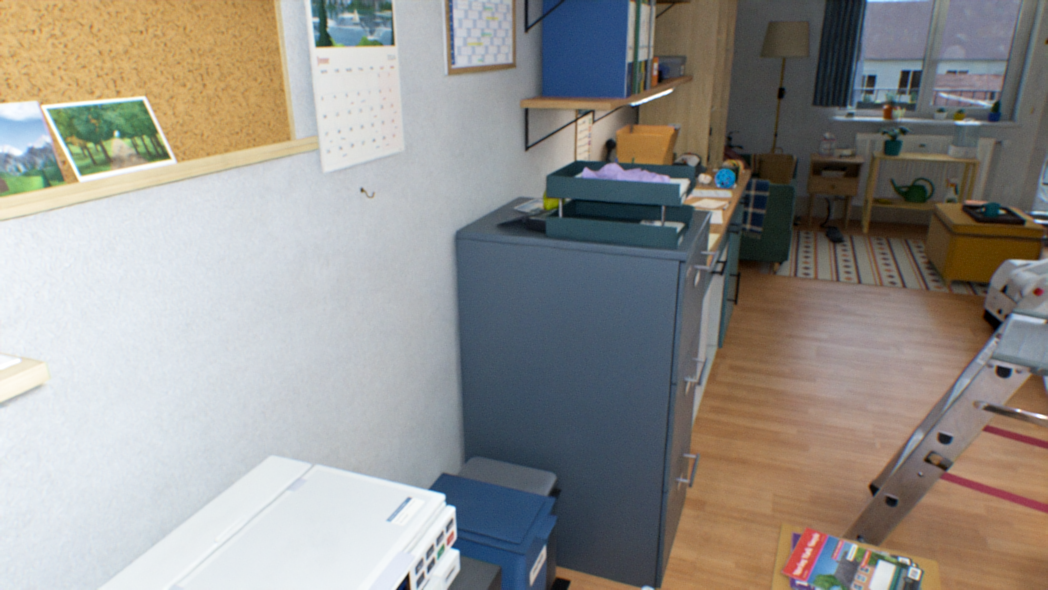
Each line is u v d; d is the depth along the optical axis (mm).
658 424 1870
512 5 2089
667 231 1712
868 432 2874
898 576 1693
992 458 2691
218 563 938
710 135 4099
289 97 1227
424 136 1714
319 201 1363
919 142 5753
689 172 1894
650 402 1858
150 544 1079
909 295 4387
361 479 1115
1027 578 2096
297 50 1253
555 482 1946
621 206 1993
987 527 2314
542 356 1931
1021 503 1820
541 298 1873
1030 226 4257
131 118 933
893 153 5579
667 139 3399
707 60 3632
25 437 875
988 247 4341
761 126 6258
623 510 2002
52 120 839
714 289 3383
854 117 6058
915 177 5843
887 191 5956
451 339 1997
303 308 1357
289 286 1311
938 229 4698
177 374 1088
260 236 1222
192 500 1149
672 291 1735
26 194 779
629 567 2061
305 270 1349
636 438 1909
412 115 1649
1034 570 2127
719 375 3368
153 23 960
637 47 2373
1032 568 2135
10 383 615
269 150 1129
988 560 2169
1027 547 2222
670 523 2089
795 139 6193
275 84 1194
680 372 1865
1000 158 5643
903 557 1759
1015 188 5721
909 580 1681
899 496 1984
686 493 2498
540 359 1936
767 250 4787
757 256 4824
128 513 1034
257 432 1277
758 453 2735
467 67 1853
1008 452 2729
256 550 961
